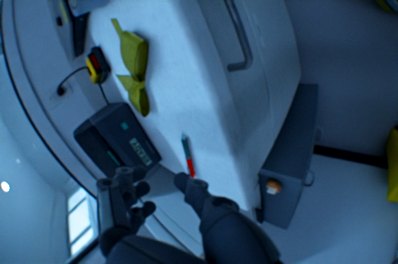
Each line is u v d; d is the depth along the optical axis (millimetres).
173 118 209
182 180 124
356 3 196
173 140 263
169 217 417
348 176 577
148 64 164
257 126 265
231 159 177
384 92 323
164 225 398
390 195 225
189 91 148
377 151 484
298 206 642
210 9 144
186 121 190
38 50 274
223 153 179
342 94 572
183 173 134
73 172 446
